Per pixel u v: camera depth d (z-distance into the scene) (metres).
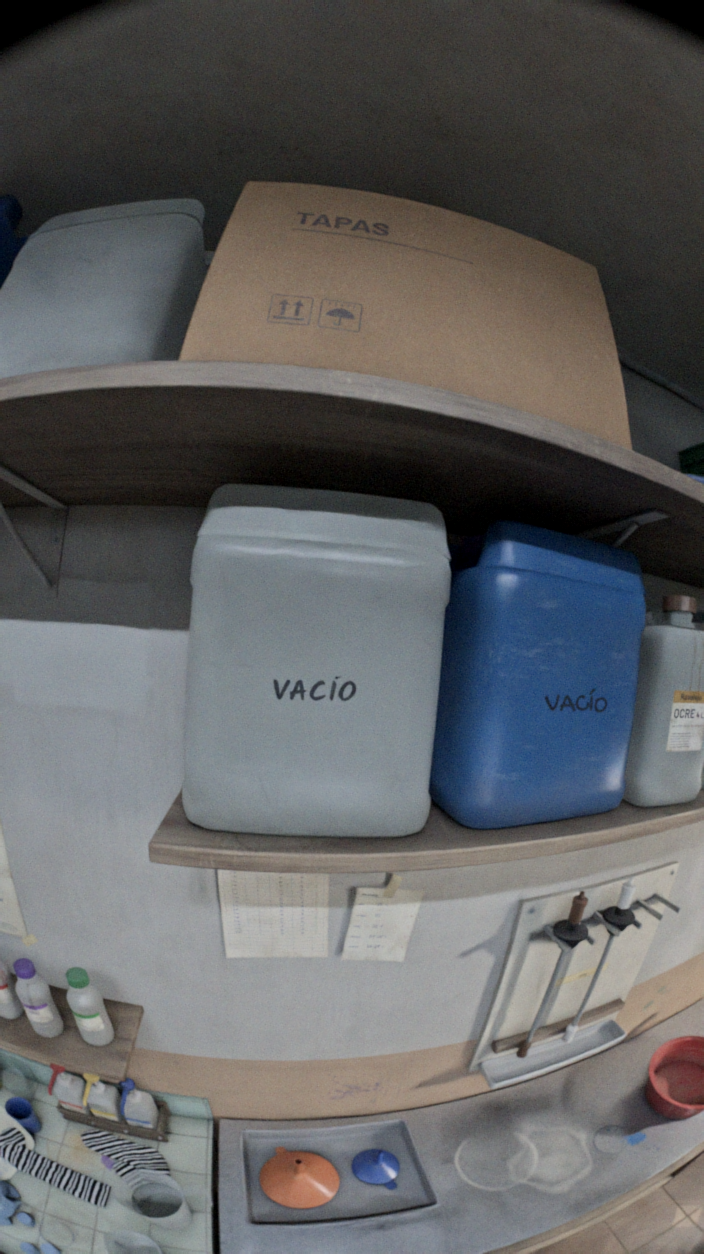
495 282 0.284
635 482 0.318
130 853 0.532
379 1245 0.244
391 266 0.267
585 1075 0.672
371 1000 0.611
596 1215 0.299
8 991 0.393
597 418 0.307
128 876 0.532
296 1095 0.597
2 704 0.488
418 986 0.626
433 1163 0.468
